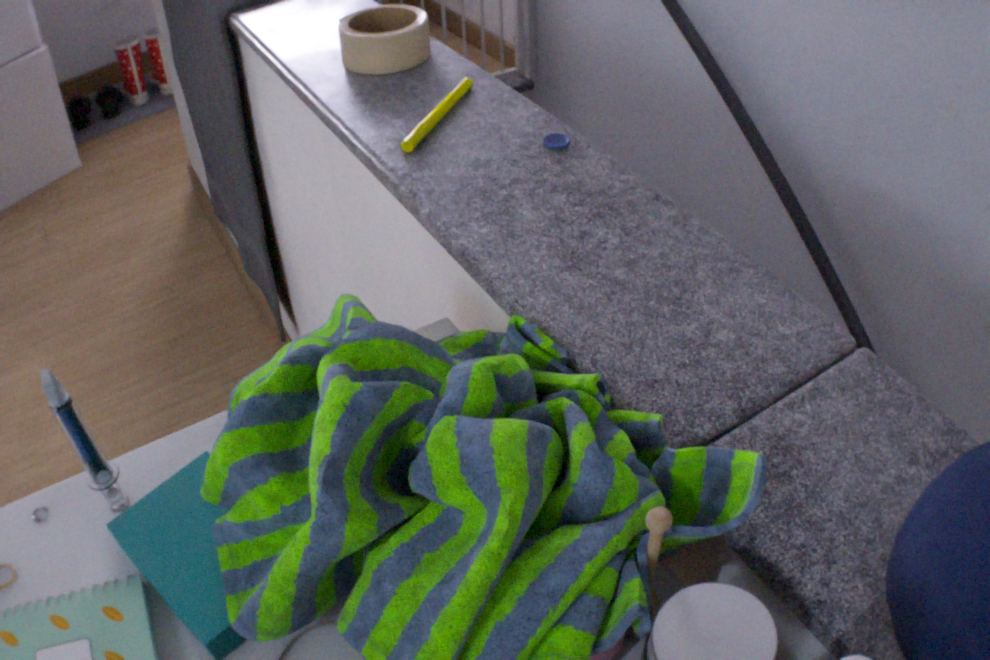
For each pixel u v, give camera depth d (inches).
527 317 21.39
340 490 14.89
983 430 58.72
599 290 21.86
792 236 72.03
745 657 13.11
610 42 84.34
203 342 66.92
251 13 39.25
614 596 14.71
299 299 52.44
